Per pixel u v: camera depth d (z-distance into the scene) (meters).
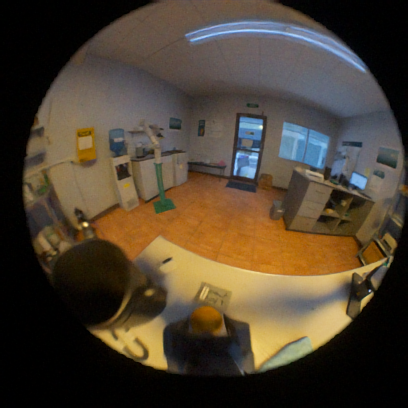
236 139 2.836
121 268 0.088
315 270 0.614
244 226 1.447
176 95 2.079
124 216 1.278
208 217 1.594
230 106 2.498
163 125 2.105
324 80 0.558
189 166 3.695
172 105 2.113
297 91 1.305
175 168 2.254
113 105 0.864
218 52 0.791
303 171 1.162
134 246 0.882
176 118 2.425
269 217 1.650
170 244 0.294
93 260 0.057
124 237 0.941
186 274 0.210
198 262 0.250
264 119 2.344
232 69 1.227
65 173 0.443
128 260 0.062
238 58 0.889
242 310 0.123
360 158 0.803
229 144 2.946
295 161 2.436
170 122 2.279
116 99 0.856
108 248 0.072
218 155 3.187
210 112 2.751
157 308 0.066
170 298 0.139
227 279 0.206
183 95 2.309
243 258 0.957
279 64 0.768
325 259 0.685
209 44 0.617
